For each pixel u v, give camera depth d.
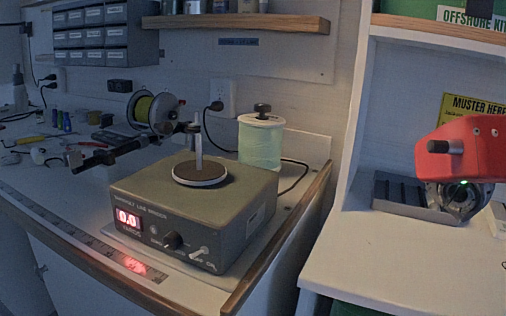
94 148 0.881
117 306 0.487
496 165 0.192
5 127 1.029
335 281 0.427
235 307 0.353
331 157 0.850
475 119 0.201
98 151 0.689
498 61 0.567
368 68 0.584
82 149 0.868
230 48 0.866
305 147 0.859
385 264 0.462
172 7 0.819
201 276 0.416
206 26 0.746
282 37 0.792
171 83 1.009
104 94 1.174
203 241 0.407
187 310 0.364
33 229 0.504
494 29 0.411
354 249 0.501
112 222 0.520
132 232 0.474
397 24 0.463
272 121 0.700
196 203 0.437
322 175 0.731
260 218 0.508
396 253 0.489
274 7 0.773
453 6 0.431
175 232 0.422
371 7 0.474
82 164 0.623
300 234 0.681
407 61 0.685
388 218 0.598
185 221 0.410
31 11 1.244
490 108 0.624
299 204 0.593
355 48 0.731
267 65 0.835
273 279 0.543
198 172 0.501
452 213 0.319
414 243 0.516
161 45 0.966
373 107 0.758
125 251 0.462
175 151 0.895
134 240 0.479
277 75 0.832
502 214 0.571
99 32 0.880
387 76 0.718
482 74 0.612
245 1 0.721
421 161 0.249
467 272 0.433
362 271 0.448
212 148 0.935
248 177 0.529
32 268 1.127
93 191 0.635
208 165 0.531
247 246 0.480
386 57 0.705
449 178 0.213
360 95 0.530
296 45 0.783
